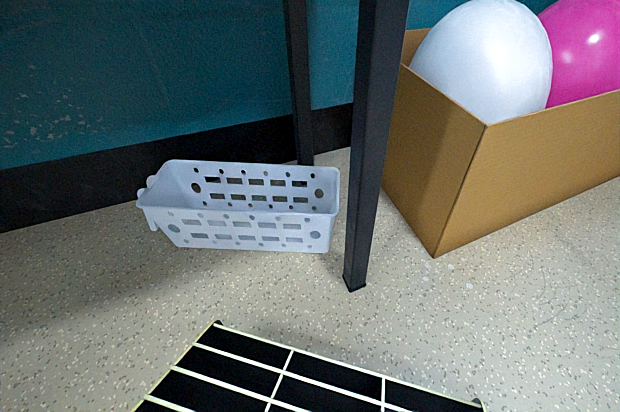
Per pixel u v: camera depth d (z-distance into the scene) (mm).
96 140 417
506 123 294
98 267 402
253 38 424
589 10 444
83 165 427
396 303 383
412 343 348
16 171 395
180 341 338
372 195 278
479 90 363
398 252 441
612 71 440
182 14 372
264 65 454
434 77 393
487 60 354
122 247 427
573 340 358
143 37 369
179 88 422
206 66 420
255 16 408
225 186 449
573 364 339
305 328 355
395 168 476
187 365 243
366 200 279
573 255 451
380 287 398
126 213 473
